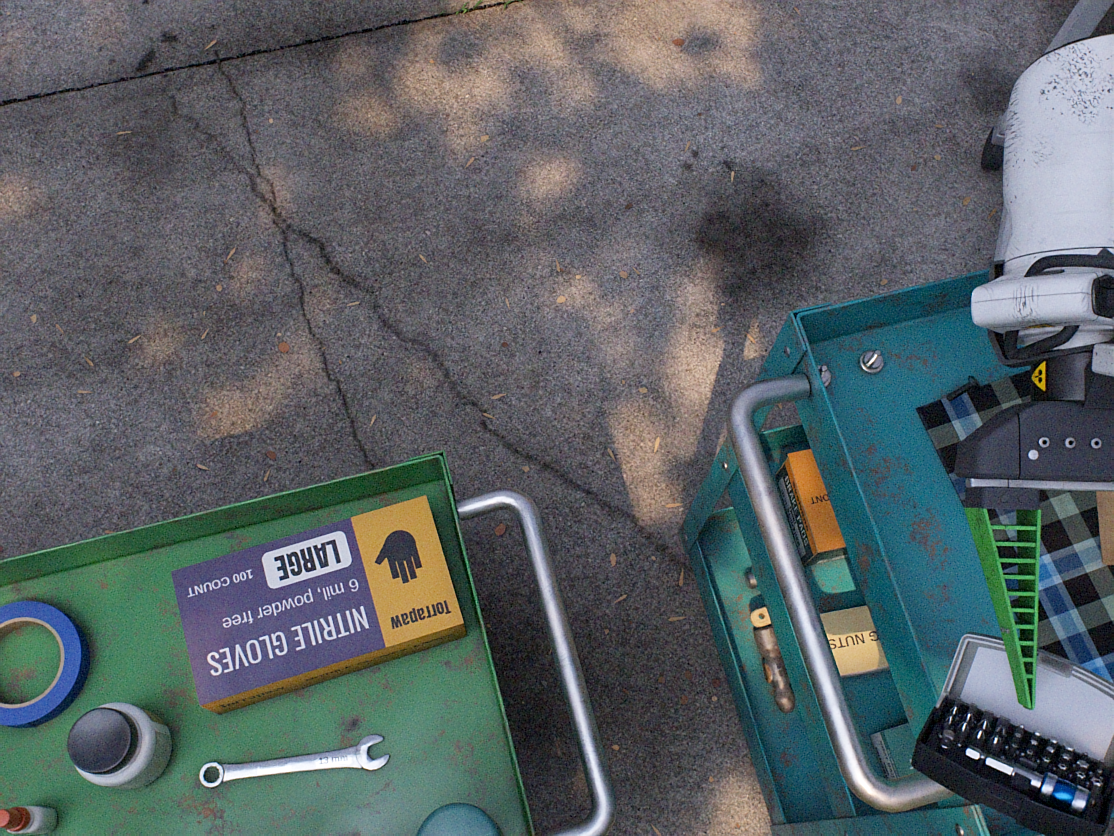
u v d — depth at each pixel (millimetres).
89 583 1141
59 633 1099
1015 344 702
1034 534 690
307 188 1899
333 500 1158
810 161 1936
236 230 1870
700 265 1865
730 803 1586
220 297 1829
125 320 1812
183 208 1882
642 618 1670
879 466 967
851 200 1912
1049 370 695
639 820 1577
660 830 1573
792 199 1910
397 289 1840
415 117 1949
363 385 1784
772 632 1496
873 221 1899
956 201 1915
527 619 1666
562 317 1829
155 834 1064
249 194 1893
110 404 1765
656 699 1632
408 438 1756
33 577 1138
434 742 1096
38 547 1688
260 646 1053
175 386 1777
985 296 663
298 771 1080
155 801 1074
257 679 1043
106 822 1067
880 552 872
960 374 997
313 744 1094
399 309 1828
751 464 901
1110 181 673
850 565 1250
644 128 1951
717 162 1931
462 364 1799
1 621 1102
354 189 1900
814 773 1469
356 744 1094
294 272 1847
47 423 1752
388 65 1984
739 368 1806
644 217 1893
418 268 1853
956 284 960
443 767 1089
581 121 1953
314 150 1924
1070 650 915
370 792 1080
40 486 1719
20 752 1086
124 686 1108
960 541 946
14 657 1115
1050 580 934
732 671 1464
